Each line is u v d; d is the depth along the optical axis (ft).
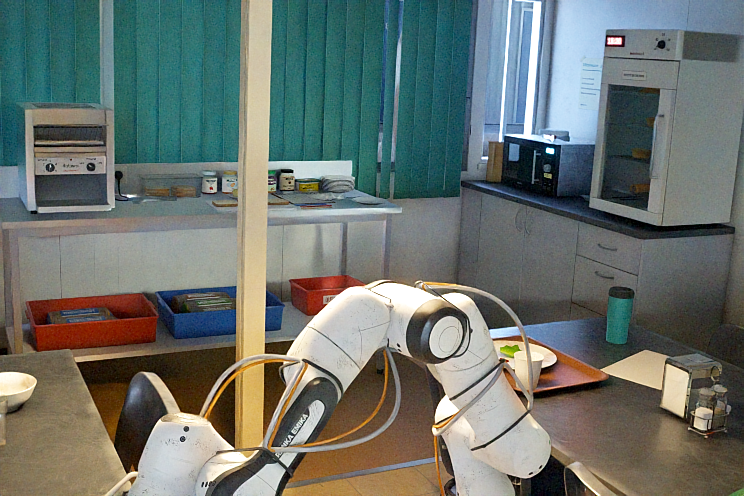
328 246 17.010
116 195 14.433
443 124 17.266
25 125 12.242
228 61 15.130
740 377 8.667
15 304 12.382
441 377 5.197
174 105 14.928
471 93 17.711
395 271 17.771
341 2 15.833
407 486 11.343
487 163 18.044
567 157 16.146
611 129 14.685
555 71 18.172
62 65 14.007
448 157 17.417
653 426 7.404
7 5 13.462
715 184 13.877
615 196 15.023
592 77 17.156
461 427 5.449
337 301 4.632
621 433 7.238
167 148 15.017
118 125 14.554
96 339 13.288
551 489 8.273
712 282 14.284
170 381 14.463
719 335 9.510
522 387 5.180
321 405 4.323
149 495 4.167
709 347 9.559
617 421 7.479
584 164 16.350
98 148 12.752
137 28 14.342
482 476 5.516
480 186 17.321
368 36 16.161
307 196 15.087
